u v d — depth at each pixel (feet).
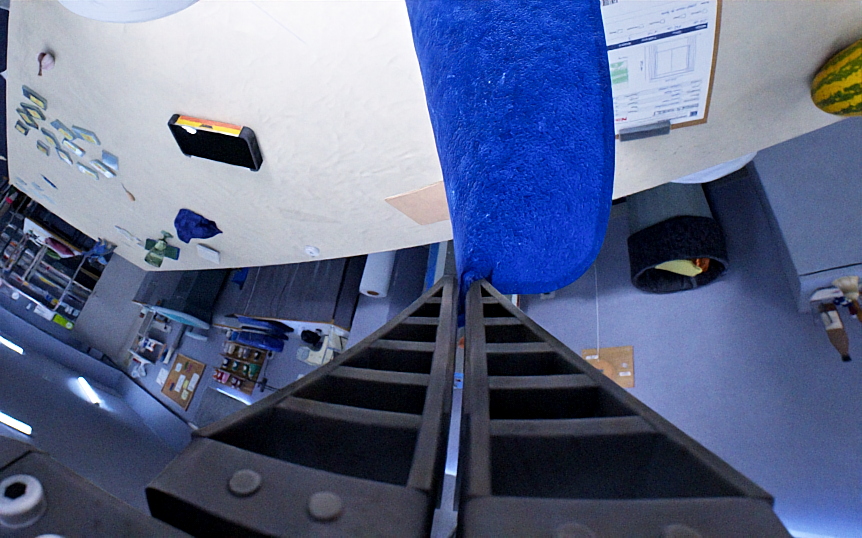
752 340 2.848
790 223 2.570
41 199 8.448
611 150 0.342
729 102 1.374
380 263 7.812
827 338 2.148
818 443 1.710
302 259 4.746
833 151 2.432
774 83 1.189
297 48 2.261
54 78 3.637
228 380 11.672
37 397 9.181
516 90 0.433
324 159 2.962
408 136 2.458
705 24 1.209
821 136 2.612
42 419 7.613
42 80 3.779
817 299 2.245
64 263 29.291
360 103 2.399
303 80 2.430
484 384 0.179
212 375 12.594
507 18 0.516
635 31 1.394
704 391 2.984
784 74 1.138
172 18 2.443
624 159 1.913
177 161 3.894
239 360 11.599
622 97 1.636
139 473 7.139
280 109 2.711
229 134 2.956
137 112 3.471
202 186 4.117
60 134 4.676
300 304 8.934
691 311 3.755
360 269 8.756
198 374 13.201
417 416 0.166
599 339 4.702
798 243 2.403
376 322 7.427
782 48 1.083
